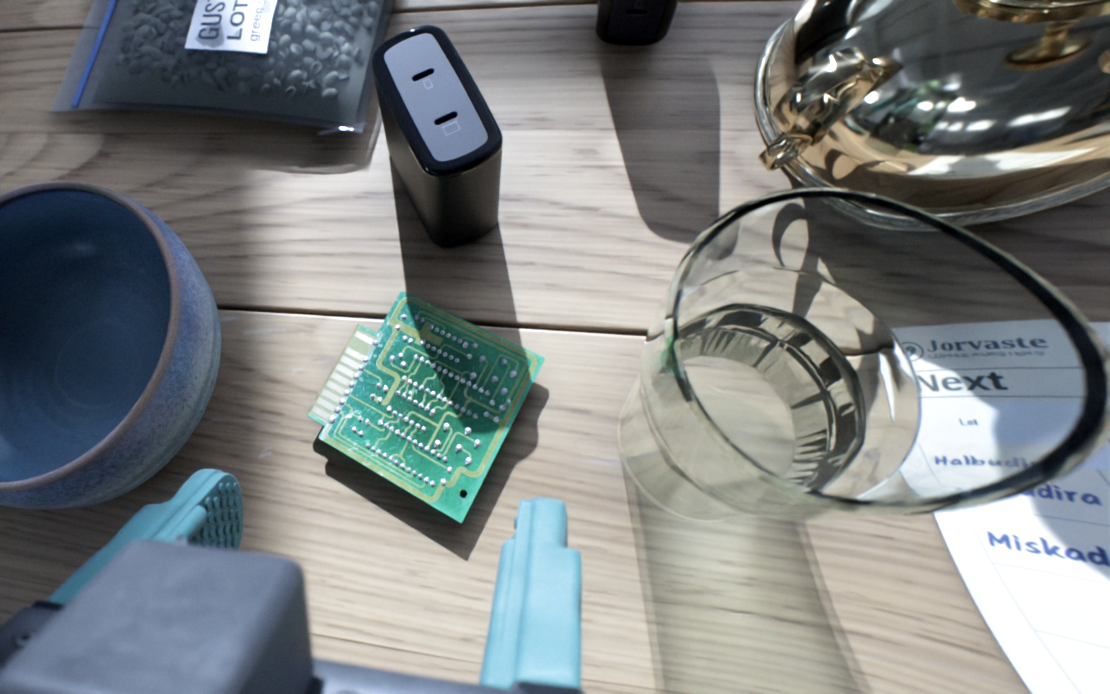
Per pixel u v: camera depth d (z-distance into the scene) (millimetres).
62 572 308
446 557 275
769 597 245
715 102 313
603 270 299
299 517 292
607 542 264
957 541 238
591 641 254
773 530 252
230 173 360
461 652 262
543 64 339
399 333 301
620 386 281
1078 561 234
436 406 287
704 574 252
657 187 306
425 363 294
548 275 303
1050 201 267
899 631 234
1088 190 267
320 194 343
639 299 291
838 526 247
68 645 97
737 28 323
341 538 286
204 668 91
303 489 296
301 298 326
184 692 87
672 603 252
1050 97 233
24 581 310
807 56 272
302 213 342
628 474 270
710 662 242
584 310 295
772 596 245
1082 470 240
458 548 275
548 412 284
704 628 246
